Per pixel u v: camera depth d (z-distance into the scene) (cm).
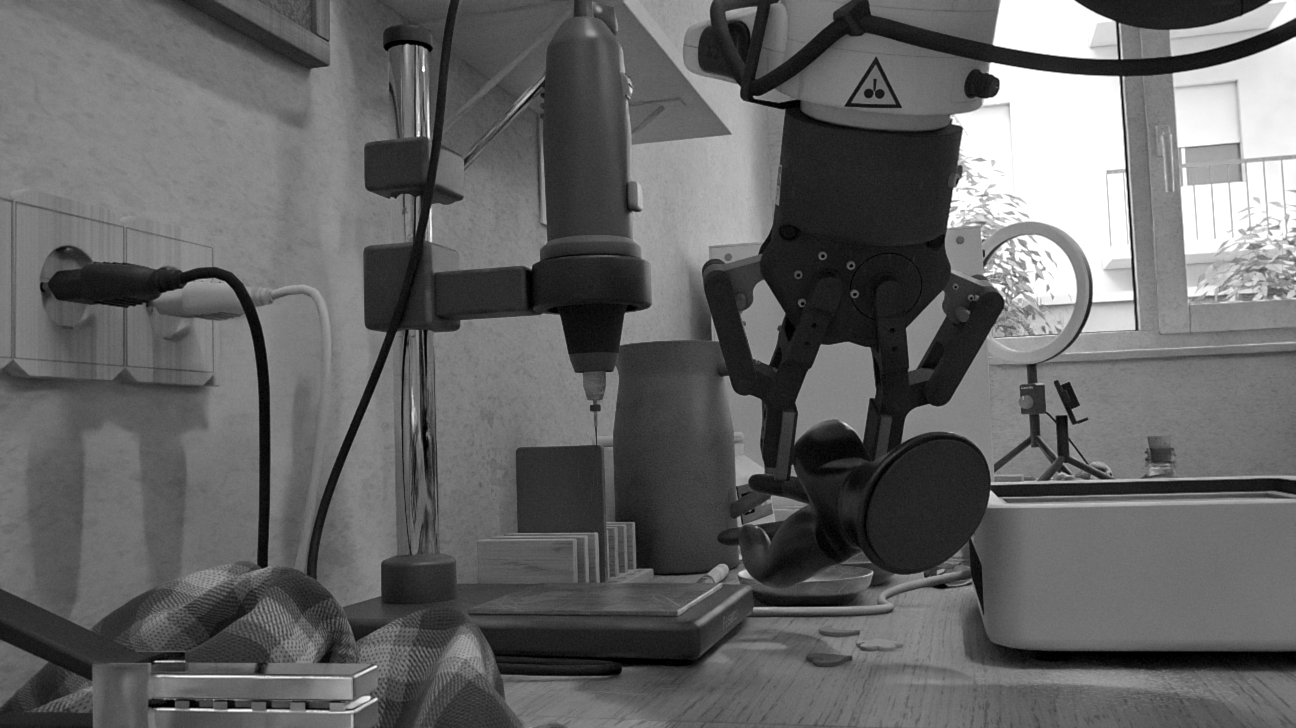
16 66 52.5
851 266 50.8
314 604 33.4
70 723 11.5
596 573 83.7
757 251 176.0
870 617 70.1
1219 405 236.2
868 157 46.5
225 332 66.8
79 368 54.3
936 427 167.5
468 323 99.6
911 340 169.2
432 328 68.5
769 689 51.3
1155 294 253.6
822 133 47.1
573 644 58.0
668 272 168.1
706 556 95.1
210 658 29.6
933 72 44.7
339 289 79.3
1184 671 51.8
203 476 64.2
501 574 80.5
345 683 11.0
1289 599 50.9
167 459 61.3
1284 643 50.9
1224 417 235.8
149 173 61.1
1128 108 257.1
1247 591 51.3
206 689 11.2
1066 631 53.0
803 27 45.9
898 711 46.5
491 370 103.9
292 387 73.1
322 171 77.9
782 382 53.0
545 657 60.7
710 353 97.6
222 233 66.9
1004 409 247.6
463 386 98.0
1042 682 50.7
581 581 81.4
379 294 67.9
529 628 58.7
